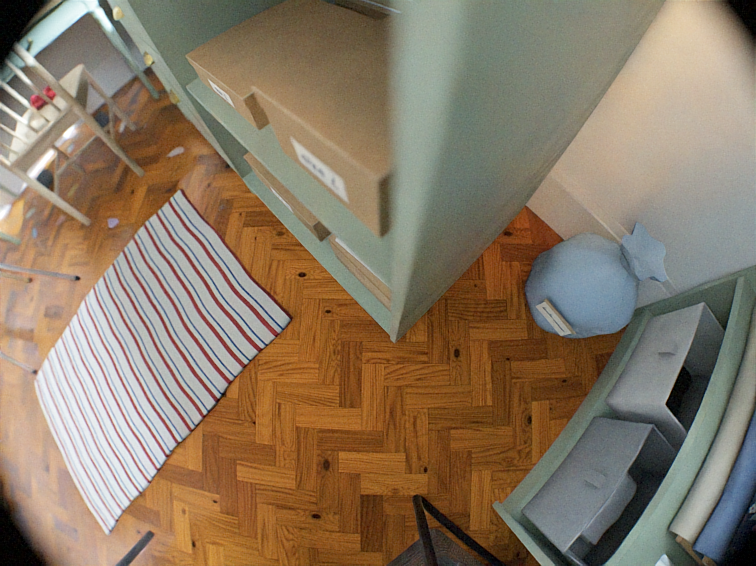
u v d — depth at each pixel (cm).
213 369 77.1
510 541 62.5
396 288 30.0
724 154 33.7
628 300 54.3
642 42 33.6
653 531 27.0
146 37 39.1
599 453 52.0
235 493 67.3
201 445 71.2
